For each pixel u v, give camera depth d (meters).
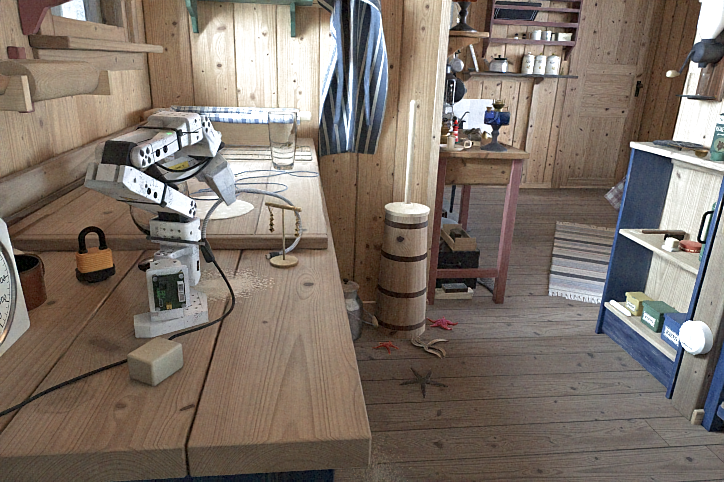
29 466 0.419
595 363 2.112
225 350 0.572
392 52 2.113
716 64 1.882
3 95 0.746
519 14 4.535
